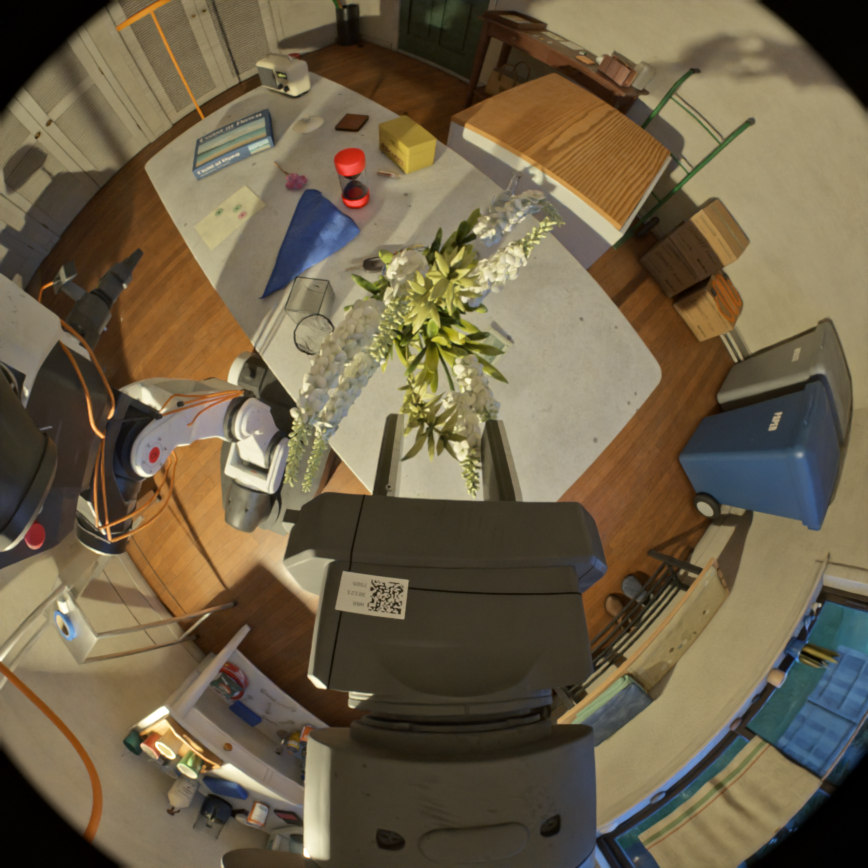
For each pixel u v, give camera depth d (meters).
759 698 0.561
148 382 0.502
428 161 0.707
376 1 1.043
